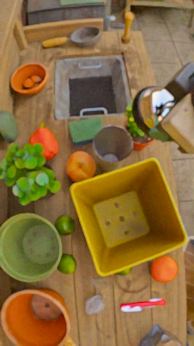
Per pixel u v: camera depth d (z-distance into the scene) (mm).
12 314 419
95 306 471
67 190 602
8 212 587
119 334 488
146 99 310
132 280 530
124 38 722
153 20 1962
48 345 388
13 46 674
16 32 662
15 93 695
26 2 907
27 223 528
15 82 661
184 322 488
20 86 679
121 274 492
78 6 800
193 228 1396
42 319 493
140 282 528
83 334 490
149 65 714
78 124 620
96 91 794
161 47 1840
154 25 1936
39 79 682
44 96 687
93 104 774
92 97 782
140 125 331
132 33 764
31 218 490
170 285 521
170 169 610
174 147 1560
